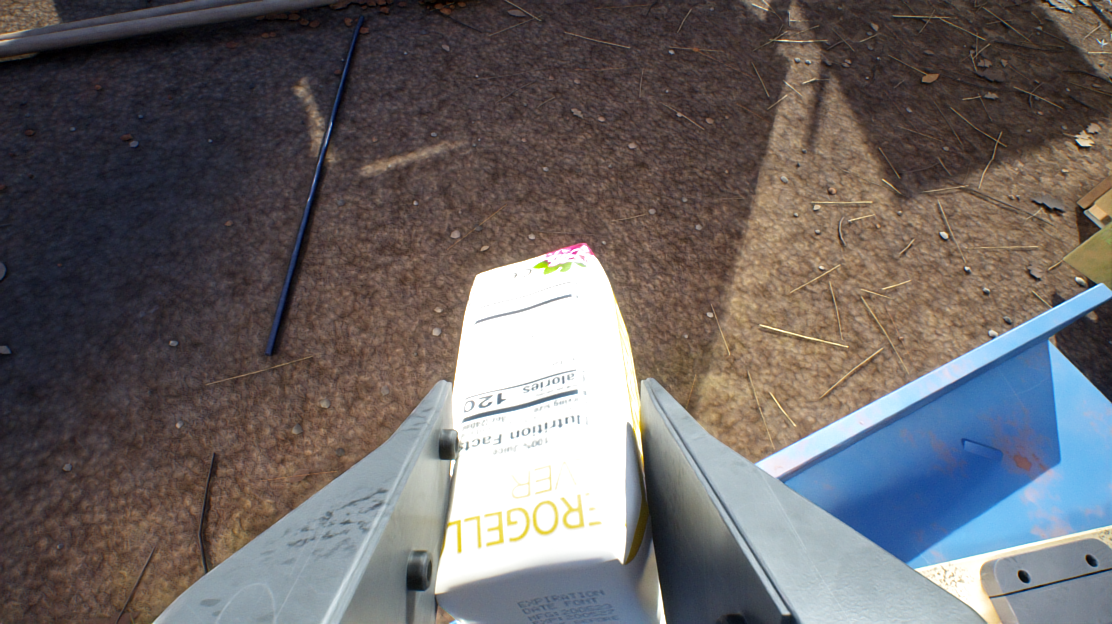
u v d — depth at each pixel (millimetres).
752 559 75
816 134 1539
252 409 1008
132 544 882
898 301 1279
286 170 1289
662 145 1456
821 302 1254
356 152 1338
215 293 1115
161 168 1257
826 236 1355
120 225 1172
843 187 1446
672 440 107
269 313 1105
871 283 1297
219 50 1466
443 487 120
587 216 1310
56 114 1304
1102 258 1276
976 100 1692
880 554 75
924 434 345
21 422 957
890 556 75
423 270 1191
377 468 95
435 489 112
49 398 982
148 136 1299
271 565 73
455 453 117
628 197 1353
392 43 1551
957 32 1869
